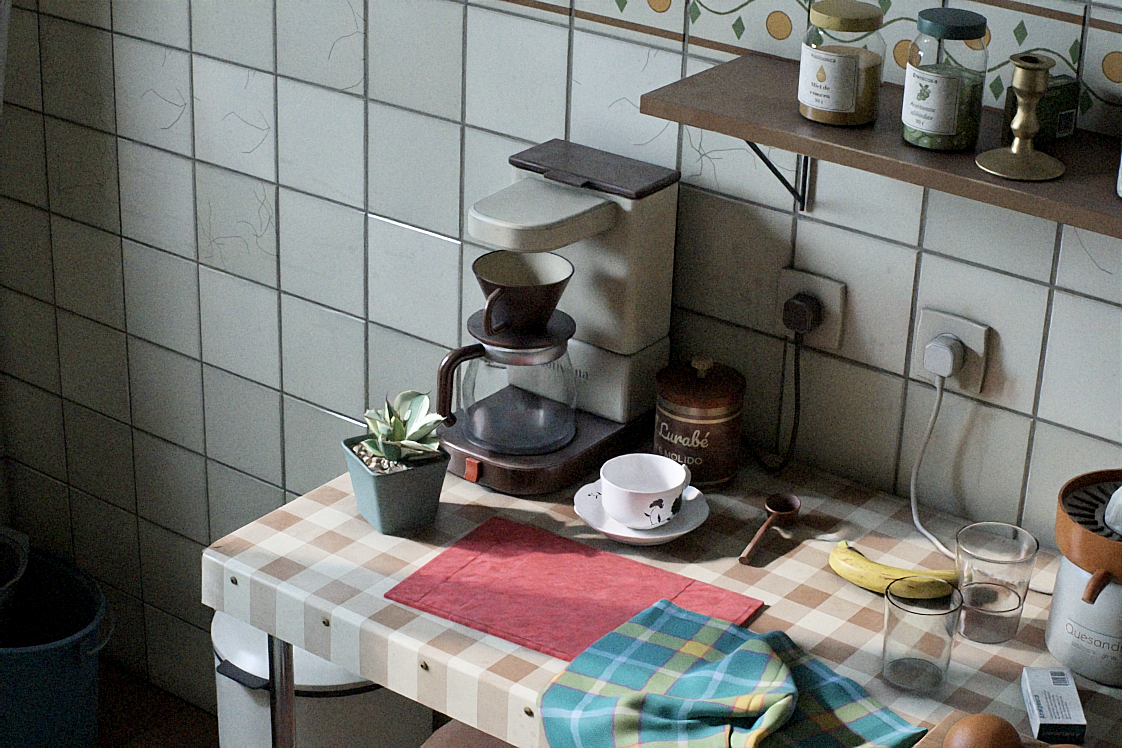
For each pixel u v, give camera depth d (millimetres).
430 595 2141
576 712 1965
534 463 2328
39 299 3172
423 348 2731
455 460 2364
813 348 2381
